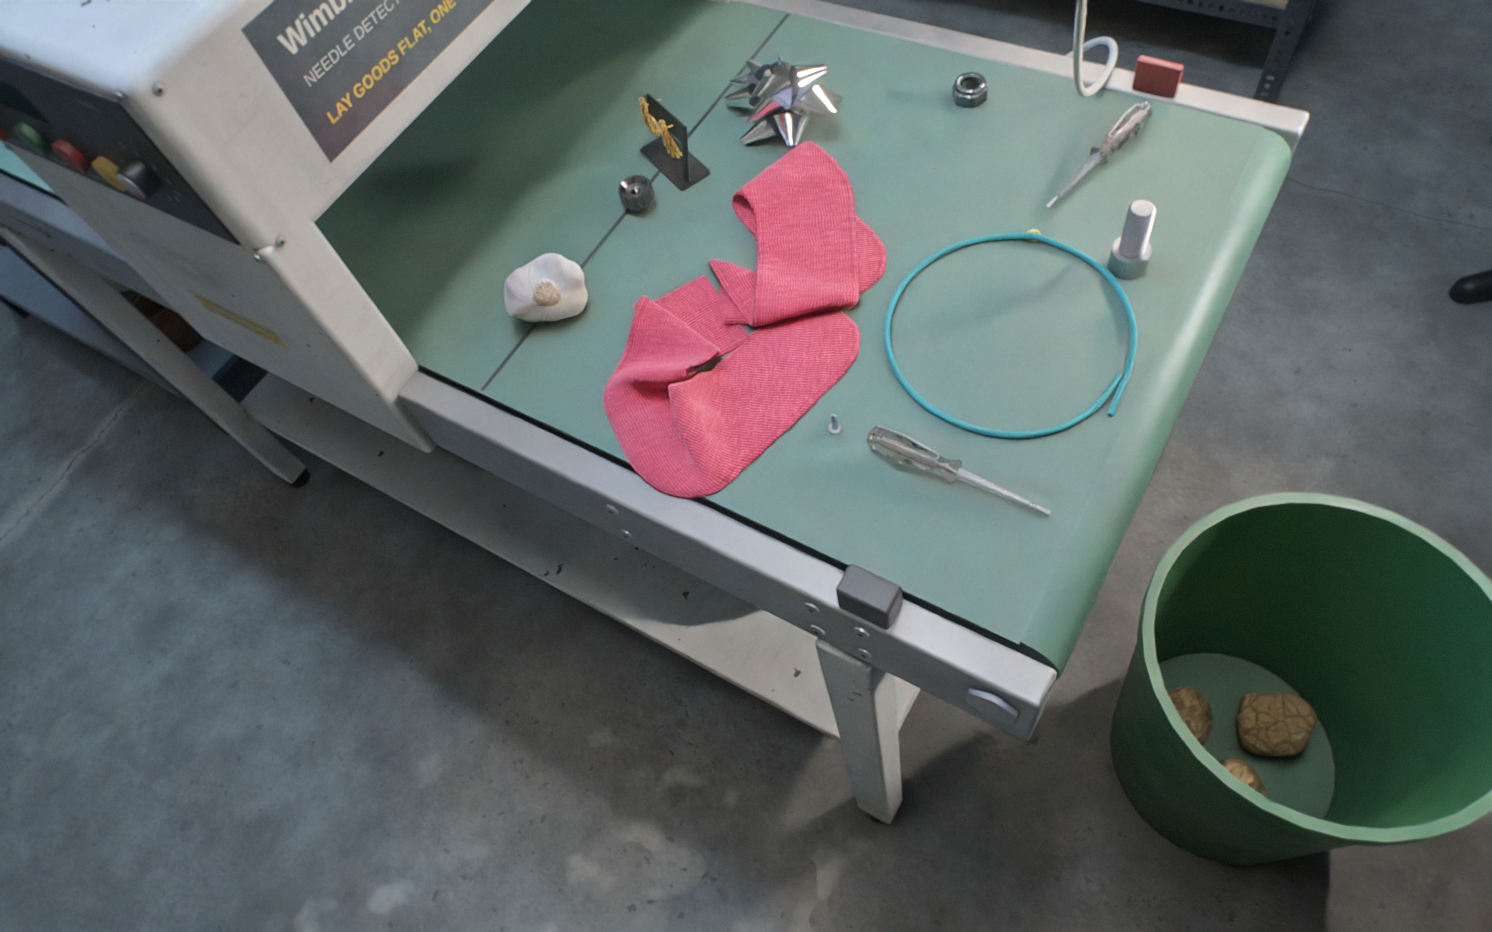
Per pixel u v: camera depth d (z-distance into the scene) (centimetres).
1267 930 119.8
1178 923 121.7
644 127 95.8
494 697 151.8
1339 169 177.8
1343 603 114.3
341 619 163.1
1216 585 119.3
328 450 153.6
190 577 172.3
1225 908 121.7
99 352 205.2
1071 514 68.2
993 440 72.1
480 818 142.6
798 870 132.1
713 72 98.4
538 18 107.9
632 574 134.1
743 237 86.3
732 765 140.8
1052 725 136.4
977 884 127.7
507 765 146.0
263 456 167.3
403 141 100.7
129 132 60.0
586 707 148.7
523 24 107.8
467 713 151.2
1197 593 119.7
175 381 147.7
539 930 133.4
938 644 65.2
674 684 148.3
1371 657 115.3
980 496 70.0
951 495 70.4
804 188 86.9
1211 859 123.7
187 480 183.7
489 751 147.5
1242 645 132.6
